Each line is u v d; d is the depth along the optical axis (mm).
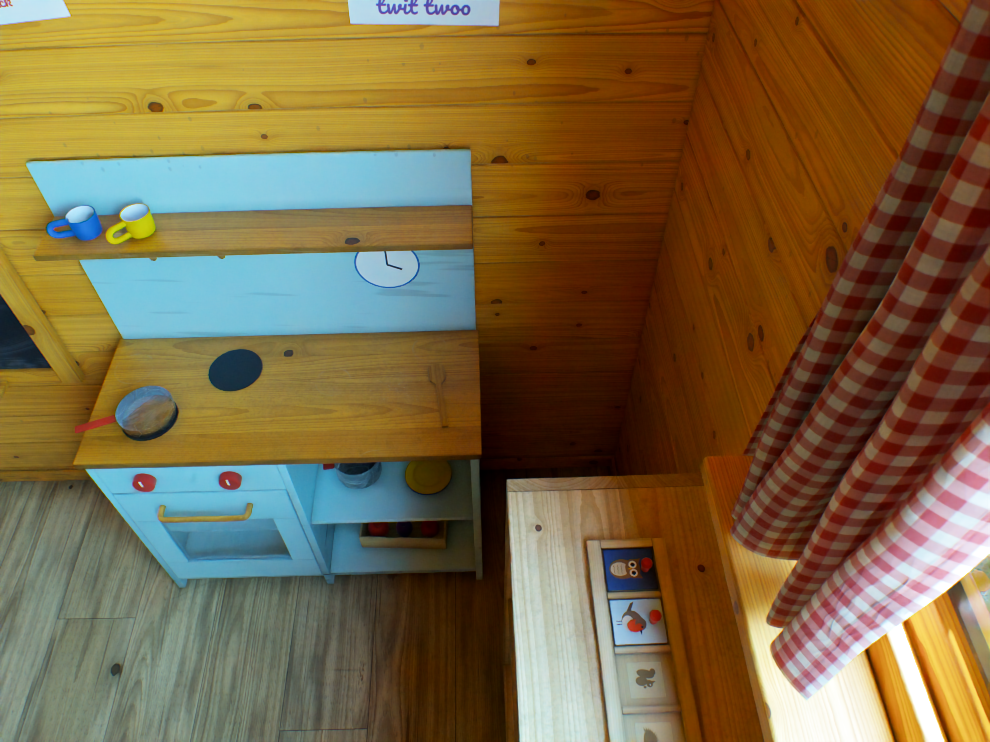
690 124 1176
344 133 1183
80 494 1905
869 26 632
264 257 1350
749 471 651
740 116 953
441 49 1081
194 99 1126
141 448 1332
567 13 1046
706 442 1140
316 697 1589
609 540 943
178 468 1347
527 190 1281
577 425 1827
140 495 1412
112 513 1870
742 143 950
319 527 1617
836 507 496
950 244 375
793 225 804
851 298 478
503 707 1577
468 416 1379
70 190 1220
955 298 359
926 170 399
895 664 611
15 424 1748
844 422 502
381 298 1441
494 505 1889
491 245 1374
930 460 441
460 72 1110
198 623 1691
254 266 1366
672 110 1171
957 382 386
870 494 473
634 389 1667
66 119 1142
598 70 1115
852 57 663
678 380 1294
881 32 613
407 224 1240
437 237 1219
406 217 1252
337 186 1237
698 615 892
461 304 1462
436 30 1059
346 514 1546
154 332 1492
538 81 1125
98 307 1459
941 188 365
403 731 1546
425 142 1201
